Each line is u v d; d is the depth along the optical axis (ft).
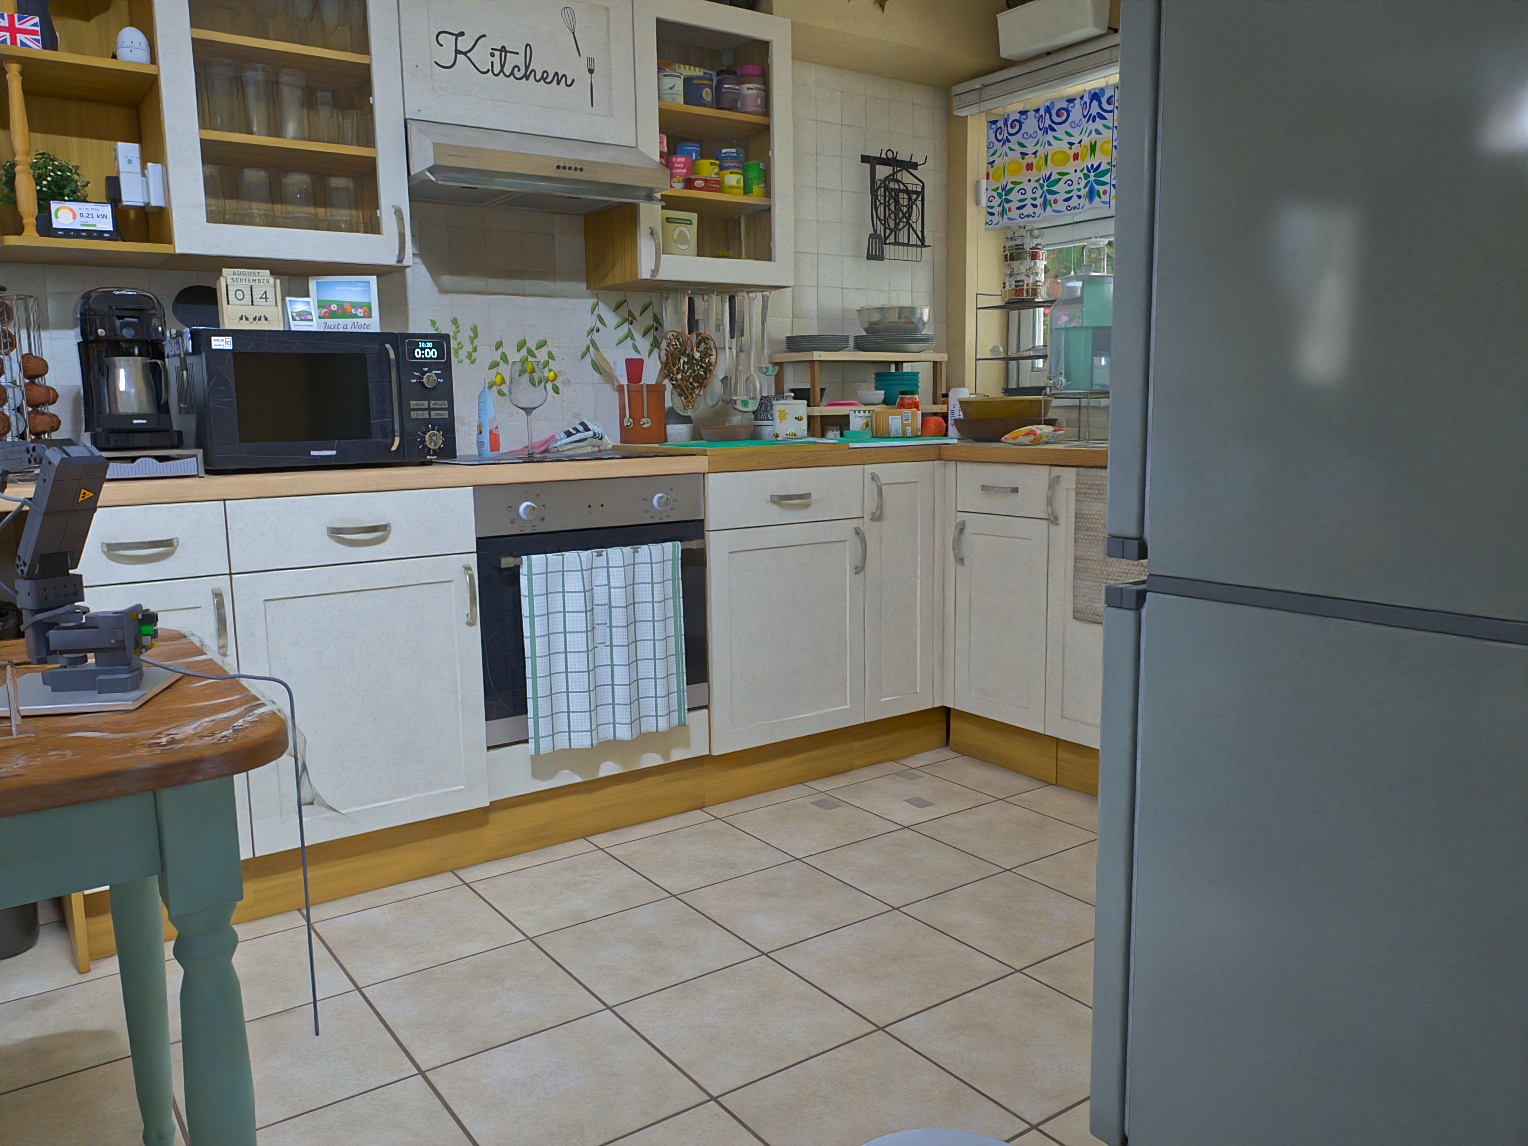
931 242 13.103
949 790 10.251
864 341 12.068
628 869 8.621
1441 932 3.852
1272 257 4.102
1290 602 4.176
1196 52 4.262
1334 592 4.037
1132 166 4.531
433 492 8.071
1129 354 4.626
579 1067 6.047
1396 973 3.990
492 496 8.385
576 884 8.366
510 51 9.055
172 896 3.375
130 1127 5.602
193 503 7.208
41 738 3.347
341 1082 5.948
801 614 10.083
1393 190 3.747
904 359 12.046
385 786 8.125
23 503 3.712
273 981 7.015
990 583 10.543
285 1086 5.921
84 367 7.436
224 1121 3.536
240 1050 3.566
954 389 12.072
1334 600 4.043
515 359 10.423
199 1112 3.519
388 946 7.448
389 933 7.633
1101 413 11.699
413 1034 6.394
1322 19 3.878
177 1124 5.622
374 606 7.941
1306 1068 4.301
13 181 7.741
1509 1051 3.715
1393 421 3.818
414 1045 6.283
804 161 11.985
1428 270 3.684
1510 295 3.502
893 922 7.670
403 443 8.247
